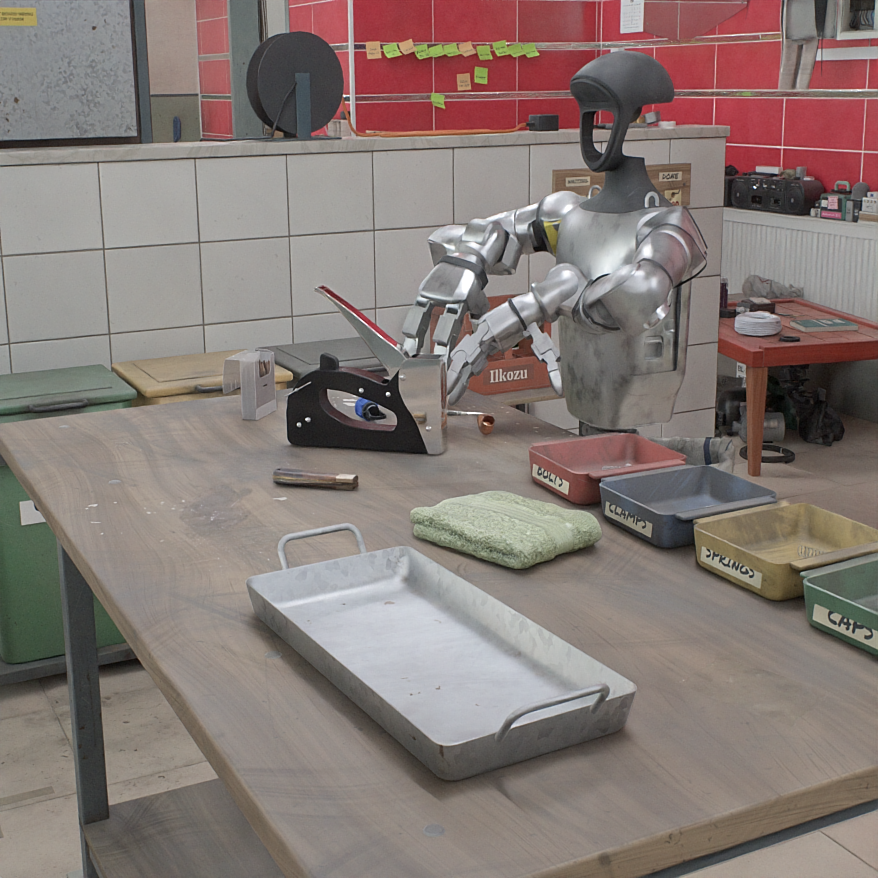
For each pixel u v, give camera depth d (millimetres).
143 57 3490
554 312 1733
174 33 8722
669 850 839
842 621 1099
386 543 1363
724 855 940
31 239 3272
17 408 2950
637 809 860
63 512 1479
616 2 7026
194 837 1926
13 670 3067
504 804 869
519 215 2003
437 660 1078
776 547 1321
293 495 1527
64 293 3333
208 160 3431
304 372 3245
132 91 3456
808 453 4992
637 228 1777
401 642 1114
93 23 3378
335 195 3606
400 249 3727
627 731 963
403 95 6737
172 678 1062
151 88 8727
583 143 1863
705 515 1317
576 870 807
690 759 922
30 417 2975
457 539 1326
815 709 992
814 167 5837
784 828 884
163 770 2757
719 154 4155
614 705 944
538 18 6993
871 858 2408
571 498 1475
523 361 3607
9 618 3063
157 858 1875
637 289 1571
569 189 3911
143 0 3461
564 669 1033
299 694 1030
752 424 4682
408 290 3763
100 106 3427
